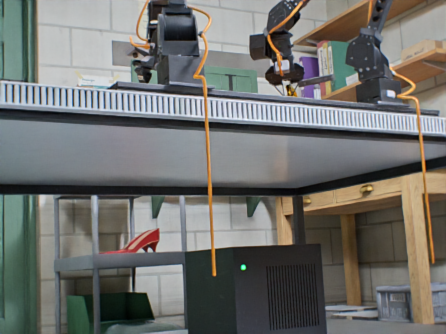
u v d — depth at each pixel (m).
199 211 3.923
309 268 1.991
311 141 1.960
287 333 1.920
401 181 3.046
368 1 3.675
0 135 1.661
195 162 2.233
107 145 1.861
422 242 2.973
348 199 3.401
